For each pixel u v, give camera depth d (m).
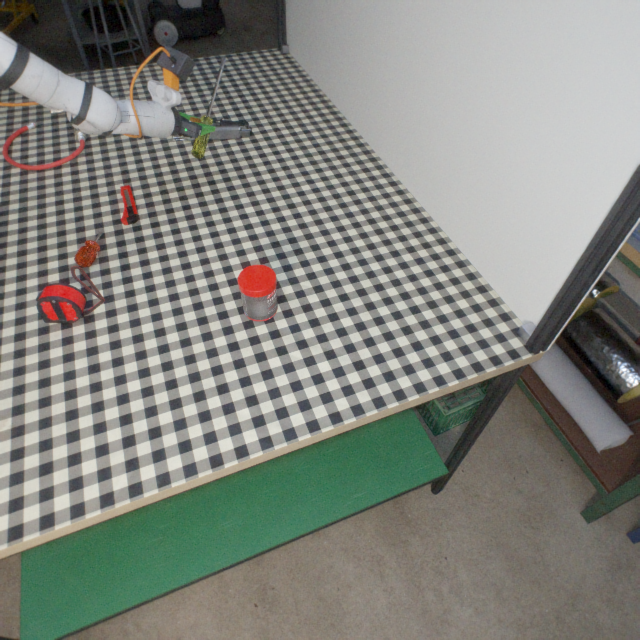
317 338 0.928
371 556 1.464
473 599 1.396
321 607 1.371
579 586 1.427
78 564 1.225
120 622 1.332
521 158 0.848
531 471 1.660
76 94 0.826
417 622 1.354
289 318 0.959
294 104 1.571
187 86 1.634
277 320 0.955
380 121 1.307
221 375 0.865
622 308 1.746
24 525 0.686
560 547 1.498
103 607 1.165
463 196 1.042
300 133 1.447
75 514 0.698
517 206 0.891
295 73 1.730
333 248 1.104
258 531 1.292
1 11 4.201
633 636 1.348
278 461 1.424
